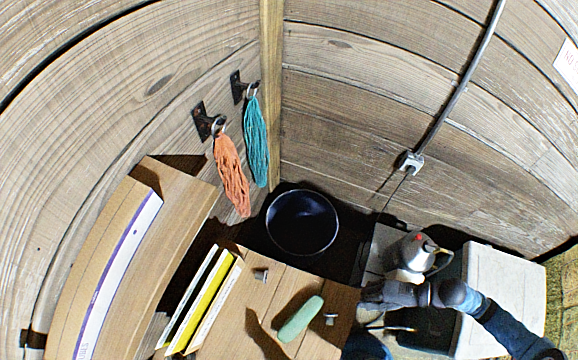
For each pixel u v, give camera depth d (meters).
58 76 0.124
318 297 0.583
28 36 0.059
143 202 0.230
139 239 0.234
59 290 0.163
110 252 0.184
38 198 0.135
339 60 0.653
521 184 0.612
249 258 0.692
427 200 1.024
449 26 0.389
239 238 1.061
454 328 0.617
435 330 0.288
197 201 0.281
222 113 0.535
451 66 0.482
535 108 0.370
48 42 0.089
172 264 0.235
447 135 0.682
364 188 1.176
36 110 0.110
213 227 0.716
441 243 1.305
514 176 0.613
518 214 0.736
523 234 0.810
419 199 1.046
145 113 0.295
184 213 0.269
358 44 0.578
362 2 0.458
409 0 0.390
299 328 0.525
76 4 0.095
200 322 0.477
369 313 1.276
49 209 0.155
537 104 0.354
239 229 1.022
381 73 0.627
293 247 1.523
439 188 0.915
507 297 0.592
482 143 0.616
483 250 0.771
